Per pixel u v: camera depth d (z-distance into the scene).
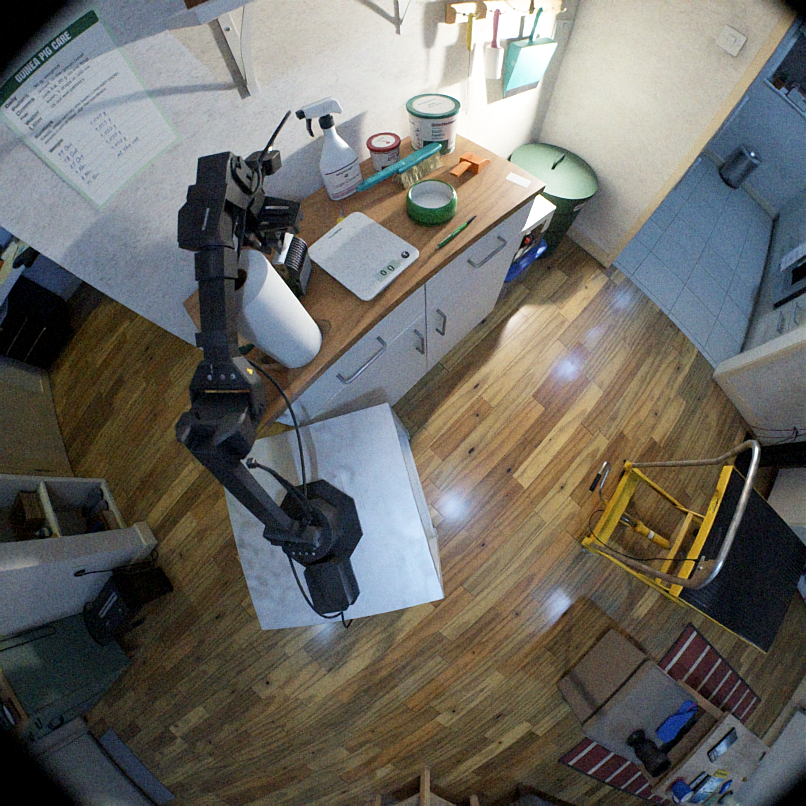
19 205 0.187
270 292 0.370
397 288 0.604
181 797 0.744
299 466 0.660
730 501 0.664
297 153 0.565
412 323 0.792
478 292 1.023
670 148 0.801
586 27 0.610
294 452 0.667
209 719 0.982
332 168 0.570
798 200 1.356
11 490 0.691
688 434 1.340
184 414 0.299
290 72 0.389
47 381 1.417
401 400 1.391
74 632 0.769
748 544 0.628
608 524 1.153
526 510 1.277
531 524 1.263
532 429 1.358
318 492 0.639
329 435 0.676
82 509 1.170
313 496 0.637
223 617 1.148
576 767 0.914
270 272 0.363
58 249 0.293
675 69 0.538
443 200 0.651
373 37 0.417
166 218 0.446
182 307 0.633
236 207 0.289
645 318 1.490
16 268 0.819
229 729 0.975
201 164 0.241
